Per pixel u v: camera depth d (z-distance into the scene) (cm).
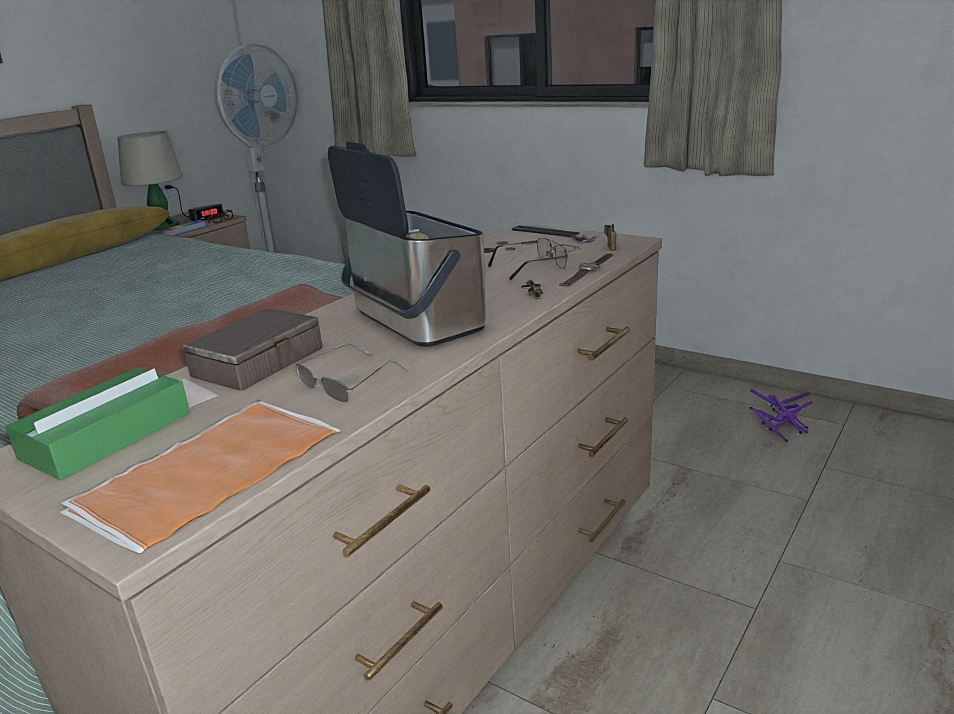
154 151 305.3
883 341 240.5
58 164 292.1
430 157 317.8
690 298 273.8
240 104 332.1
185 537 79.0
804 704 143.8
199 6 336.3
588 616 169.7
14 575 95.9
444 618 125.7
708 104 227.5
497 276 154.8
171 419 103.3
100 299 219.1
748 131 227.0
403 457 108.0
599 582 179.8
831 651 155.4
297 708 98.8
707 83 229.7
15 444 94.8
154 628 77.6
